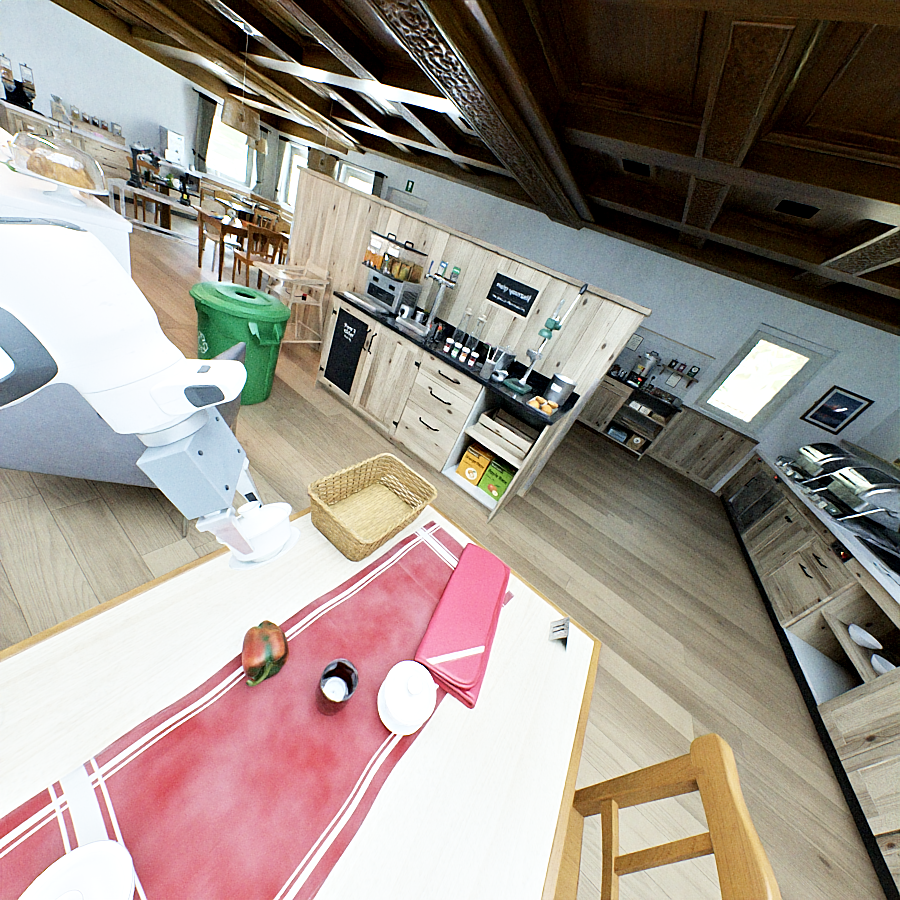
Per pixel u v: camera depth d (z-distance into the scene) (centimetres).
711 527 382.6
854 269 299.5
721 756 65.3
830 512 285.0
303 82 531.3
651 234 446.8
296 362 338.6
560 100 272.1
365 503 102.9
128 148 607.5
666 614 227.9
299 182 342.0
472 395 220.5
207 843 42.8
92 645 54.3
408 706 57.6
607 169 371.2
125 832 41.3
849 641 210.2
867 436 397.5
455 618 78.7
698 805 136.7
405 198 676.0
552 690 76.5
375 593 80.1
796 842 138.8
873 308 359.7
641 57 203.1
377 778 53.7
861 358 390.6
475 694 67.2
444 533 105.8
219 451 39.4
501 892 48.6
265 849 44.1
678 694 177.8
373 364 262.3
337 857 45.7
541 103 256.2
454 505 240.8
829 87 168.8
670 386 495.3
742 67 154.1
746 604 275.4
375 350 258.0
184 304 354.3
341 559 84.4
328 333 281.5
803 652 230.0
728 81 165.6
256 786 48.3
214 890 40.3
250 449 211.1
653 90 225.3
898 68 148.3
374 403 271.0
